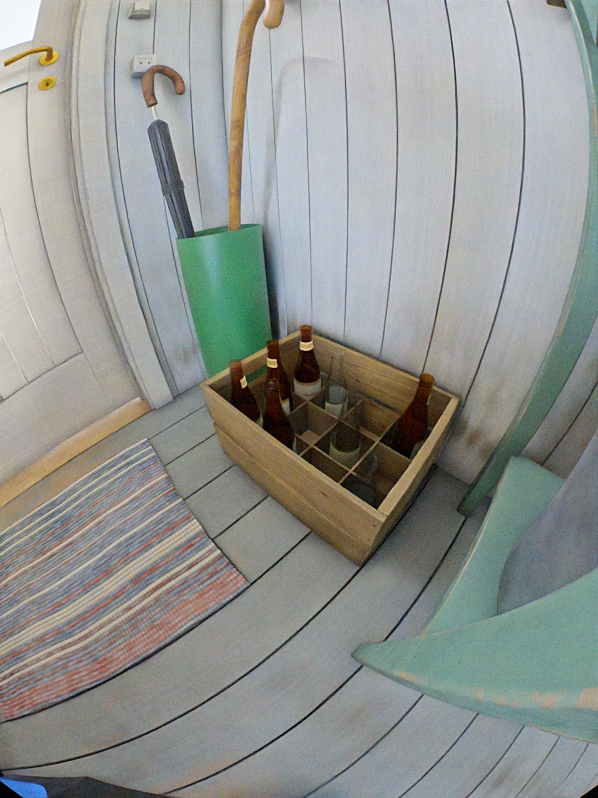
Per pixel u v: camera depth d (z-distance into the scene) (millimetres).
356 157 348
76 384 599
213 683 244
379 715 198
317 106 323
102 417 697
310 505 402
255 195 550
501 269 293
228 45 300
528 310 289
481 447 447
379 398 558
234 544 442
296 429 603
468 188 265
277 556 425
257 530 465
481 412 420
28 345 462
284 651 295
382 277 447
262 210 562
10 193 265
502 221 257
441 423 386
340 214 435
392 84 226
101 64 180
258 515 490
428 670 75
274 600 363
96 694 174
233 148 330
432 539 426
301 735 180
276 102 361
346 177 383
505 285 300
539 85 98
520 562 171
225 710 208
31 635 208
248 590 376
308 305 618
